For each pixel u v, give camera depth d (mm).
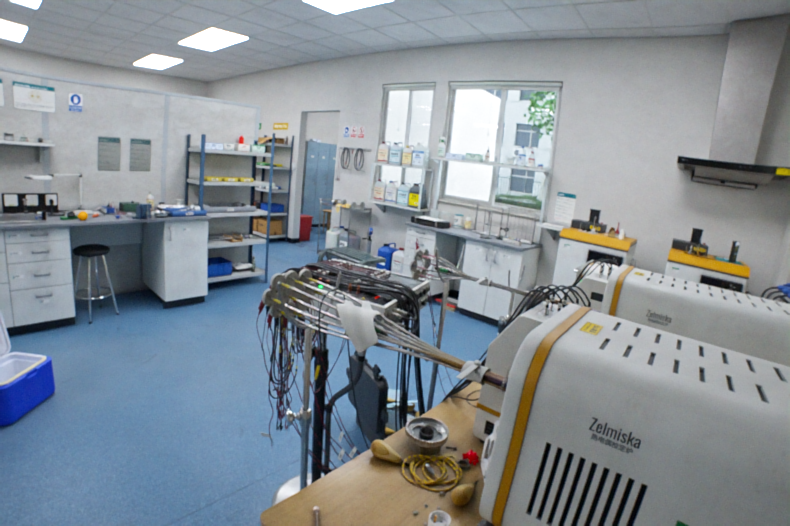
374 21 4391
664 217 3590
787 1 2514
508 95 4583
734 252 2762
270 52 6131
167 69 7660
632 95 3661
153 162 3954
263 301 1084
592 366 515
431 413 1206
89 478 1635
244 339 3361
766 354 831
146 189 3955
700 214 3370
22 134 2903
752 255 3113
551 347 560
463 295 4521
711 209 3304
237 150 4399
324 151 9087
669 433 429
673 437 426
